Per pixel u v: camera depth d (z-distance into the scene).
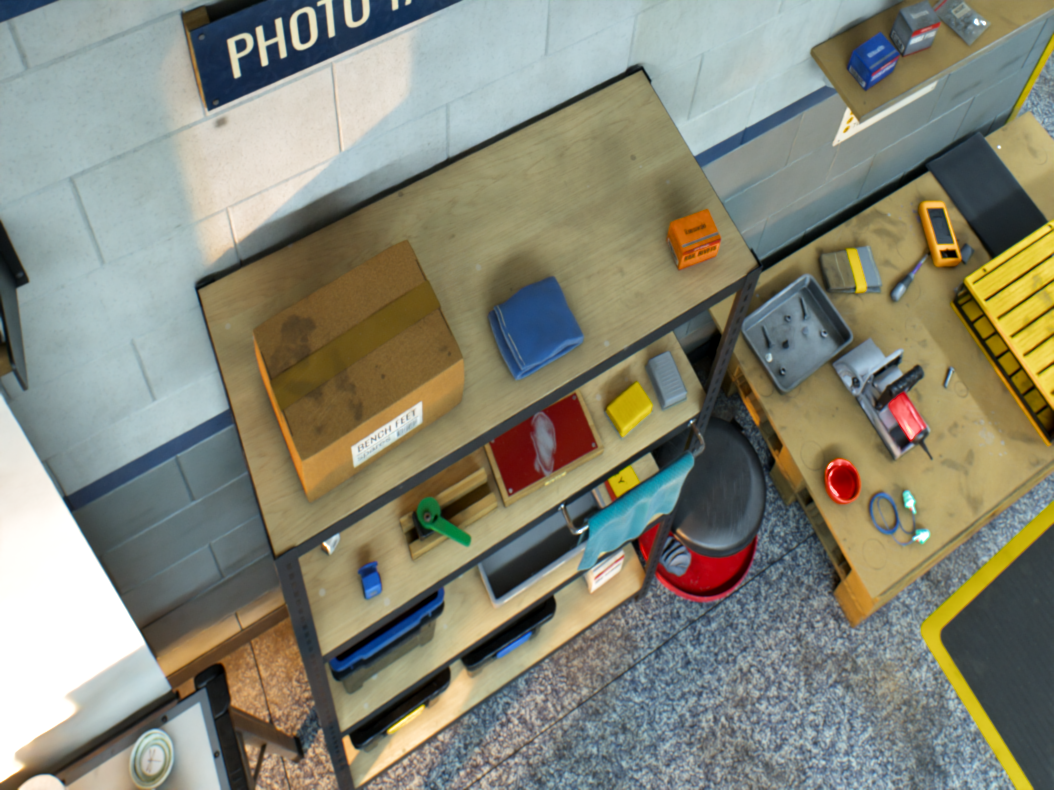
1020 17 2.839
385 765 2.912
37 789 2.156
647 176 2.181
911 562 2.949
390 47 1.882
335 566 2.216
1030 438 3.168
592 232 2.101
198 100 1.715
